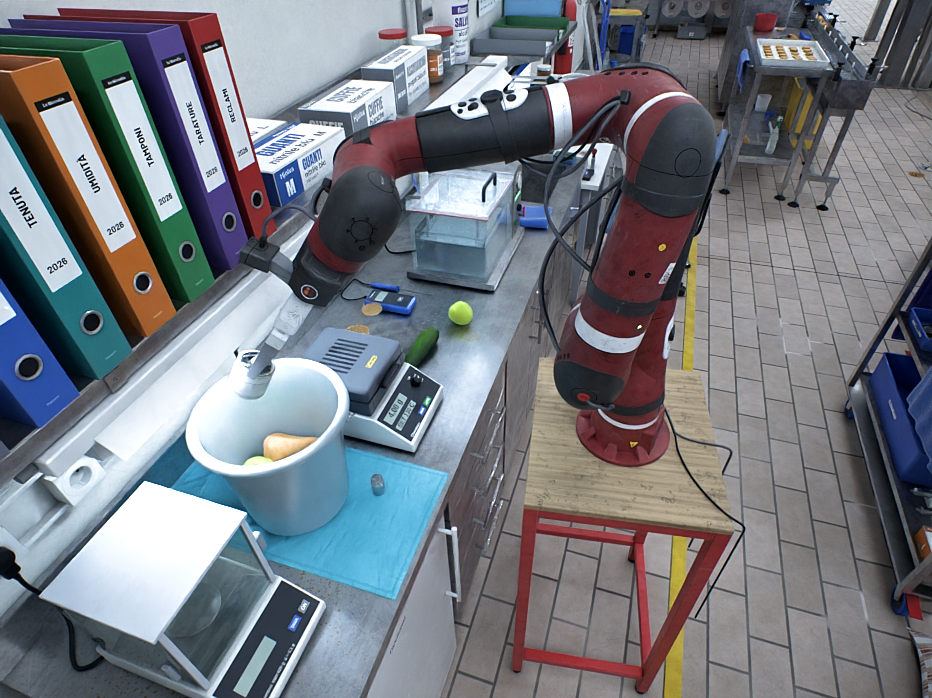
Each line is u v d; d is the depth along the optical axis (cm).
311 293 72.7
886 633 177.9
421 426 126.7
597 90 74.1
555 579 194.8
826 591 188.9
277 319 77.7
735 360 279.3
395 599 100.0
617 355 82.9
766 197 417.3
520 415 212.5
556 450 122.3
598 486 114.8
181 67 67.9
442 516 123.5
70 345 62.2
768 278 334.5
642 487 114.3
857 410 232.5
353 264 73.2
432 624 134.5
